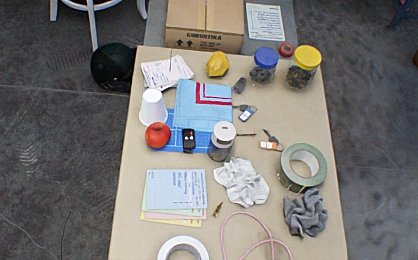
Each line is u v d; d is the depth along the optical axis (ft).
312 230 3.286
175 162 3.486
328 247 3.259
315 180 3.360
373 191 6.921
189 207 3.272
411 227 6.659
